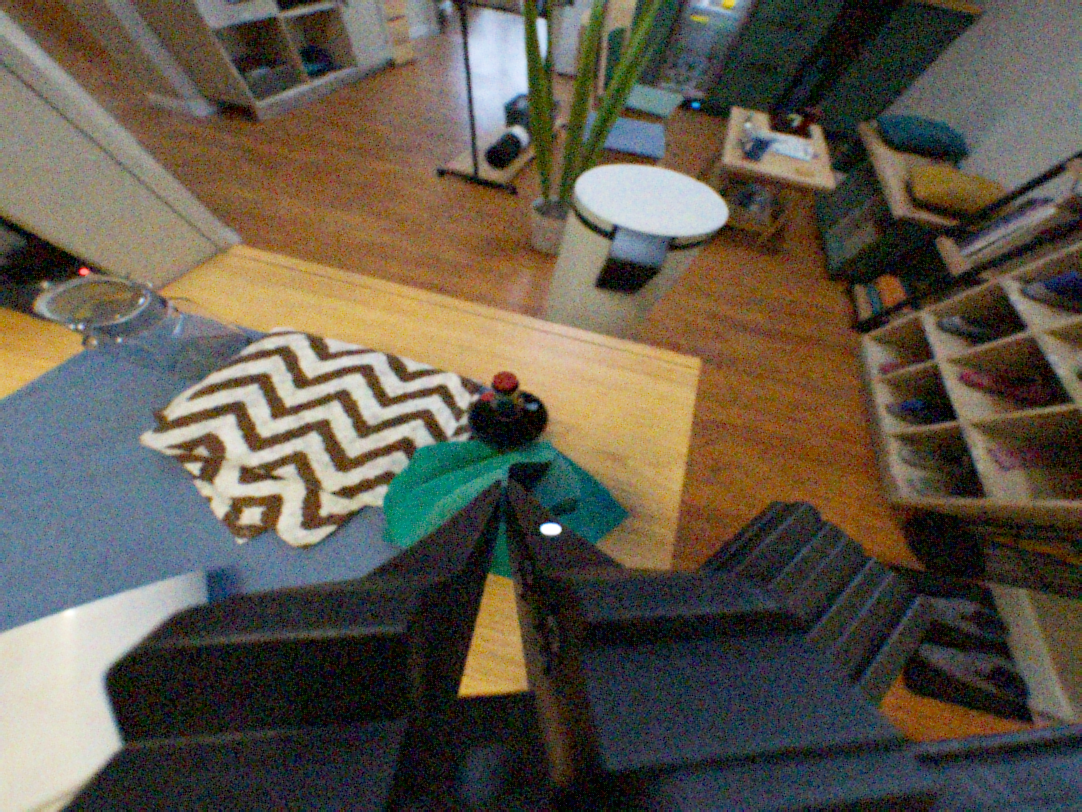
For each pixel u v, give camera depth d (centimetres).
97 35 156.5
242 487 24.8
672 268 75.9
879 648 22.2
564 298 95.4
